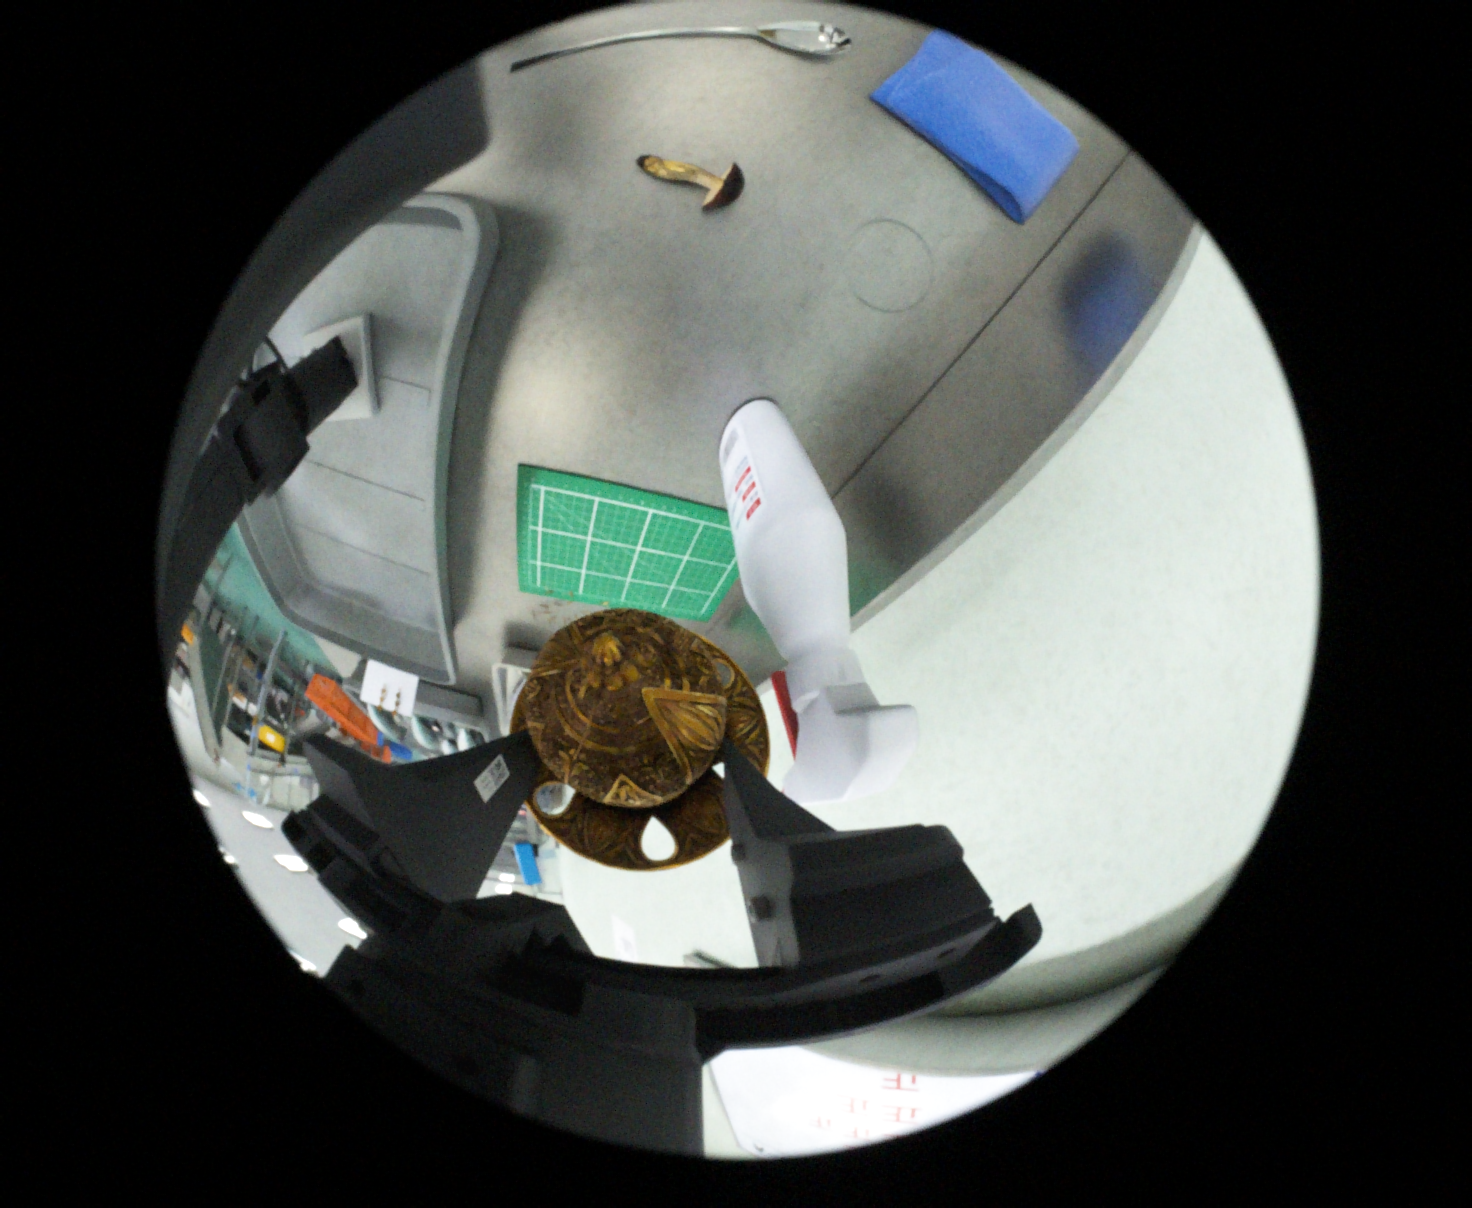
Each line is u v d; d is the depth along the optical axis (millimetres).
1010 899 108
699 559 372
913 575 242
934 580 243
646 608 425
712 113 79
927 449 244
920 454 249
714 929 316
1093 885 68
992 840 141
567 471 271
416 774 56
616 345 201
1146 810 65
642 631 104
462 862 55
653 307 185
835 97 64
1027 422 169
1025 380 170
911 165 103
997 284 168
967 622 211
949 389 231
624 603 412
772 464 192
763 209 140
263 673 1756
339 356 109
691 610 439
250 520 123
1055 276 131
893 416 269
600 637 73
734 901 310
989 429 196
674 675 96
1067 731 130
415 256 99
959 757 186
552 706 85
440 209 64
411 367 162
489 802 74
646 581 387
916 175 109
